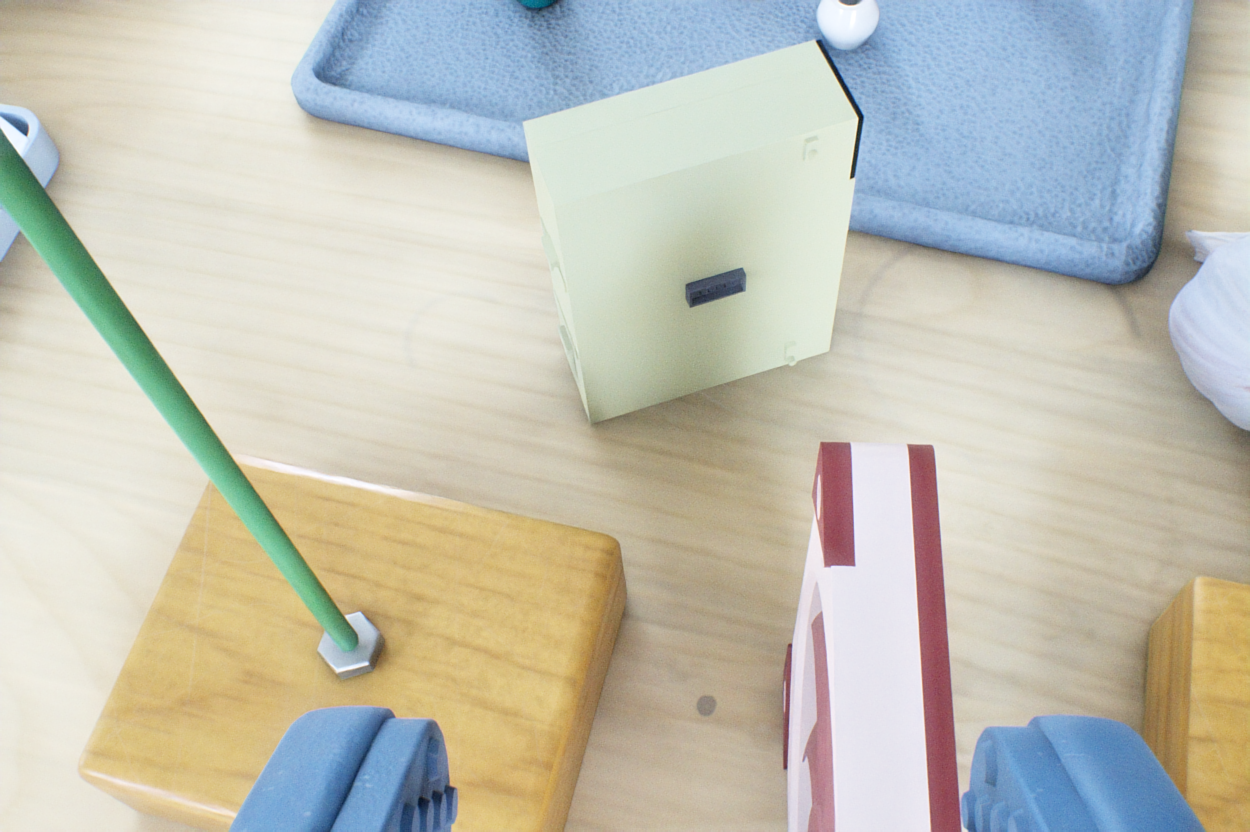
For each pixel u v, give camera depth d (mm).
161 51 419
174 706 270
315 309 362
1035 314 345
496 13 411
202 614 281
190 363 356
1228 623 264
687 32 400
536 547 283
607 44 400
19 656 315
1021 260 348
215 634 278
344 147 392
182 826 291
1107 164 363
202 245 377
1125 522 313
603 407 332
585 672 271
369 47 407
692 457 330
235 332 360
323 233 376
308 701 269
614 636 300
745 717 295
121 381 354
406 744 85
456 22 410
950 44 390
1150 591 304
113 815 293
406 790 81
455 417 341
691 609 309
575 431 336
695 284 296
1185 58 375
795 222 288
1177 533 311
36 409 351
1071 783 79
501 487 329
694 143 264
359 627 271
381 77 400
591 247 273
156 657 276
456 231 373
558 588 278
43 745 303
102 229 382
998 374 336
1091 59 383
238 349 357
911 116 377
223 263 373
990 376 336
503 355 350
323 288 366
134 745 267
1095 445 324
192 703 271
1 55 423
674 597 311
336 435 341
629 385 326
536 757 260
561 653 271
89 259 153
